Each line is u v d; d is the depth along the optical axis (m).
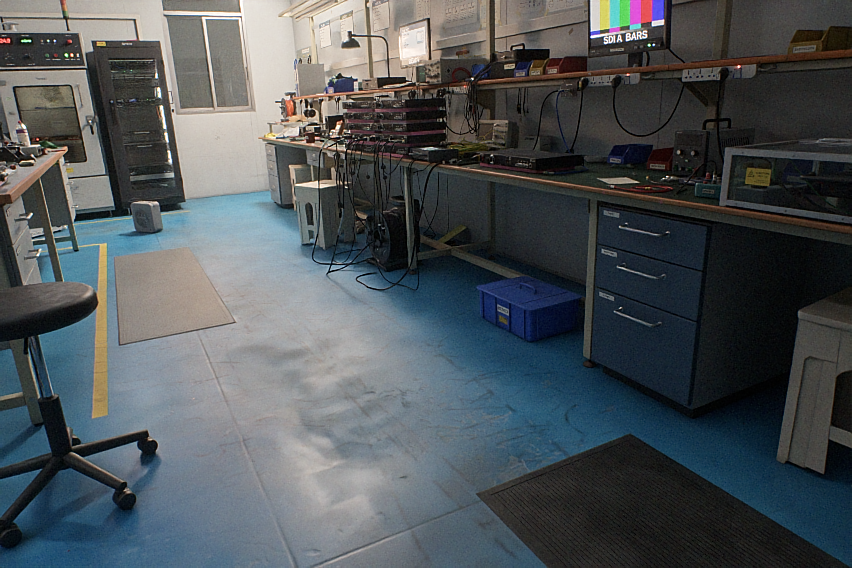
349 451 1.741
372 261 3.710
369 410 1.968
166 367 2.363
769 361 1.928
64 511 1.526
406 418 1.909
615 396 1.990
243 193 7.083
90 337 2.715
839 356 1.425
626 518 1.413
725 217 1.539
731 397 1.903
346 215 4.255
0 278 1.795
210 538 1.410
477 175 2.566
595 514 1.430
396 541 1.376
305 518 1.465
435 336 2.560
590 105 2.895
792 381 1.532
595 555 1.303
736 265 1.714
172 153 5.933
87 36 5.986
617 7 2.328
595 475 1.578
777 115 2.093
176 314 2.965
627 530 1.373
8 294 1.501
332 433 1.840
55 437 1.555
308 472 1.649
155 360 2.434
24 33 5.133
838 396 1.718
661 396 1.930
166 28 6.348
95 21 5.986
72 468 1.566
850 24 1.840
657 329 1.832
